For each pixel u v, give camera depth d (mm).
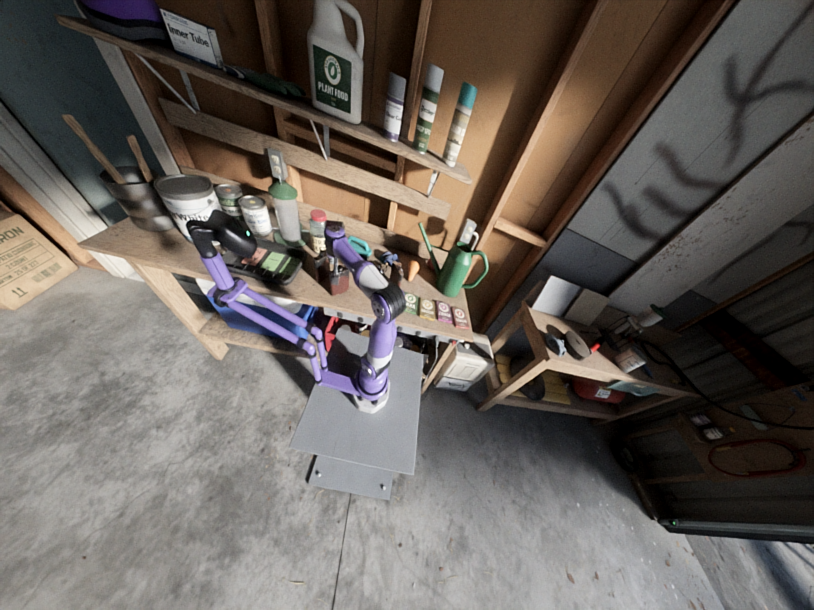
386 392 697
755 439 1267
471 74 766
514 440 1664
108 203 1212
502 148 935
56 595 666
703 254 1138
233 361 1328
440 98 819
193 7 646
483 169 1000
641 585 1310
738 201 932
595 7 593
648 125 777
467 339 968
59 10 898
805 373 1245
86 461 867
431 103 659
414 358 870
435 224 1212
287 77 774
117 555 760
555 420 1926
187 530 860
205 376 1224
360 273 390
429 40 707
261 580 852
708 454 1473
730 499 1439
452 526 1195
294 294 792
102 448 907
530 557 1219
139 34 529
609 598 1213
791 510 1203
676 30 661
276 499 1020
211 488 962
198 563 820
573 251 1202
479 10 656
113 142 1184
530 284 1395
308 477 1116
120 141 1216
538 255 1245
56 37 906
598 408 1788
